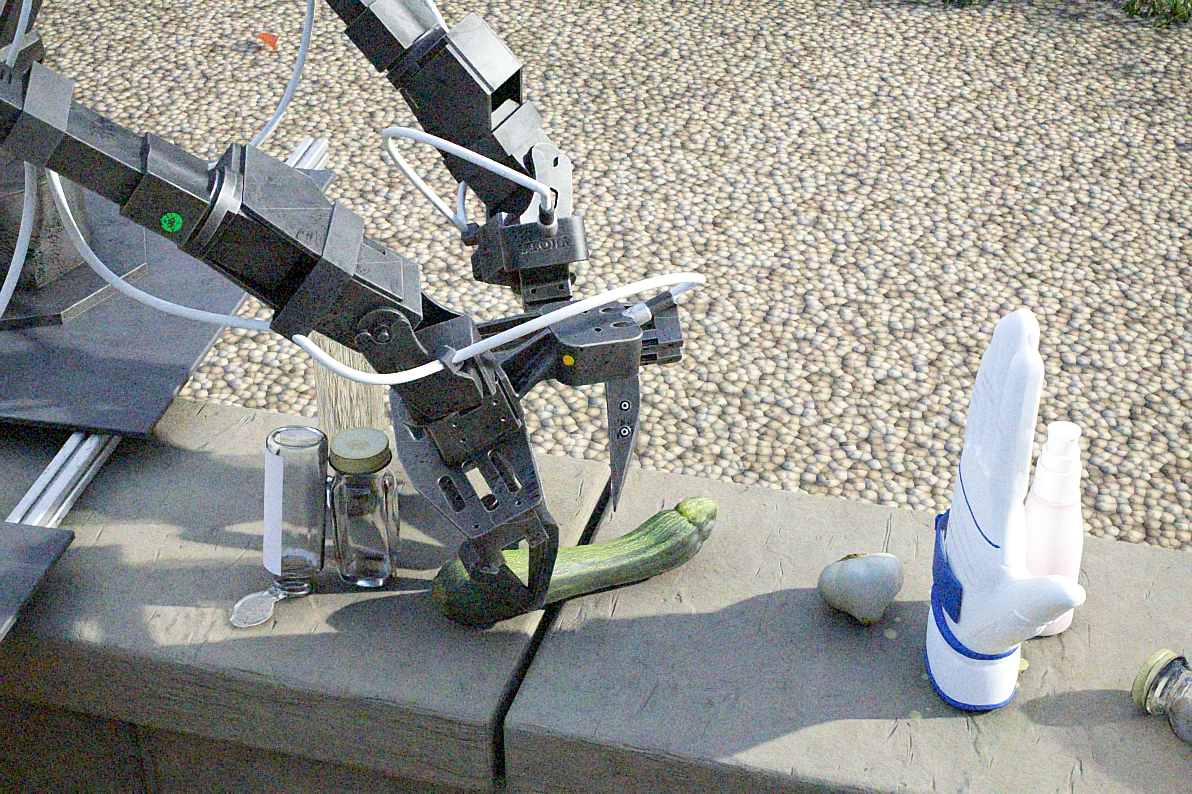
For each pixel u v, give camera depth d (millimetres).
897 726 1048
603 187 2620
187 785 1191
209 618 1129
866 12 3140
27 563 1128
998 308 2342
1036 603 956
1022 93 2870
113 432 1249
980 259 2445
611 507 1219
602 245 2482
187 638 1114
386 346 982
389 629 1120
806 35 3060
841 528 1198
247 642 1111
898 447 2095
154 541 1192
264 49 3030
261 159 979
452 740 1072
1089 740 1037
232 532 1199
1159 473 2050
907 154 2699
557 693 1073
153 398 1276
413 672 1089
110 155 909
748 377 2216
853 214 2549
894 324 2312
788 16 3127
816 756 1029
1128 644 1103
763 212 2555
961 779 1014
